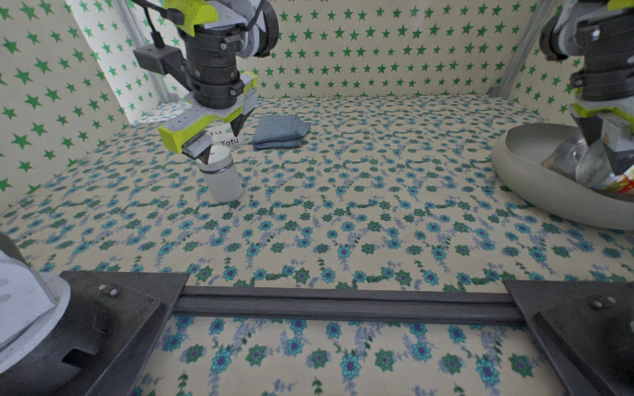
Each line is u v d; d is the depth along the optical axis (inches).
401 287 12.83
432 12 28.21
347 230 15.96
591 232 15.17
